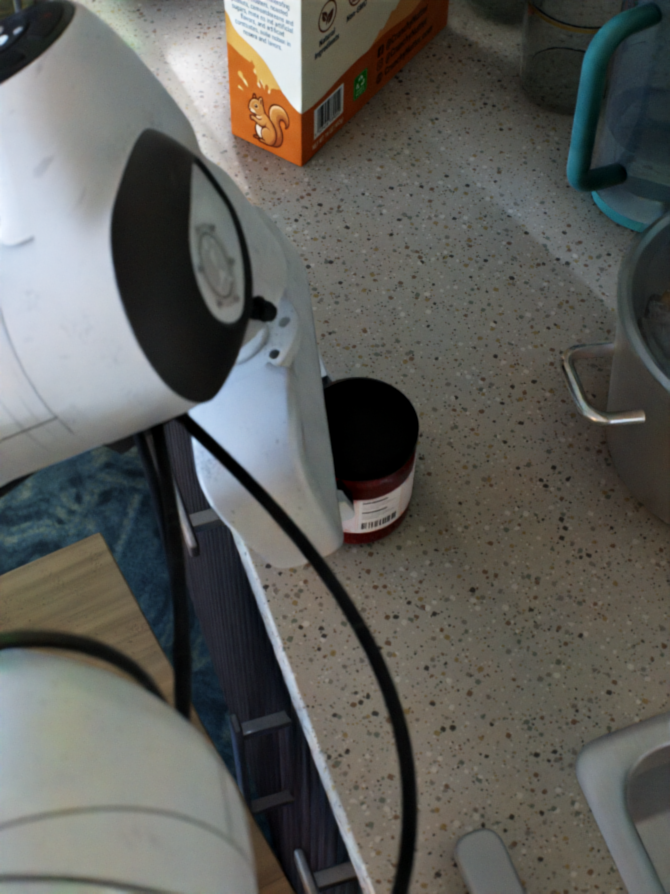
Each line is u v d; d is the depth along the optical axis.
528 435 0.836
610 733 0.723
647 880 0.675
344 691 0.737
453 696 0.736
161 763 0.345
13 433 0.504
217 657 1.529
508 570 0.782
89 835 0.319
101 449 1.921
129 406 0.498
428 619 0.763
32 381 0.488
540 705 0.734
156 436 0.546
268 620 0.769
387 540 0.792
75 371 0.485
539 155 0.978
